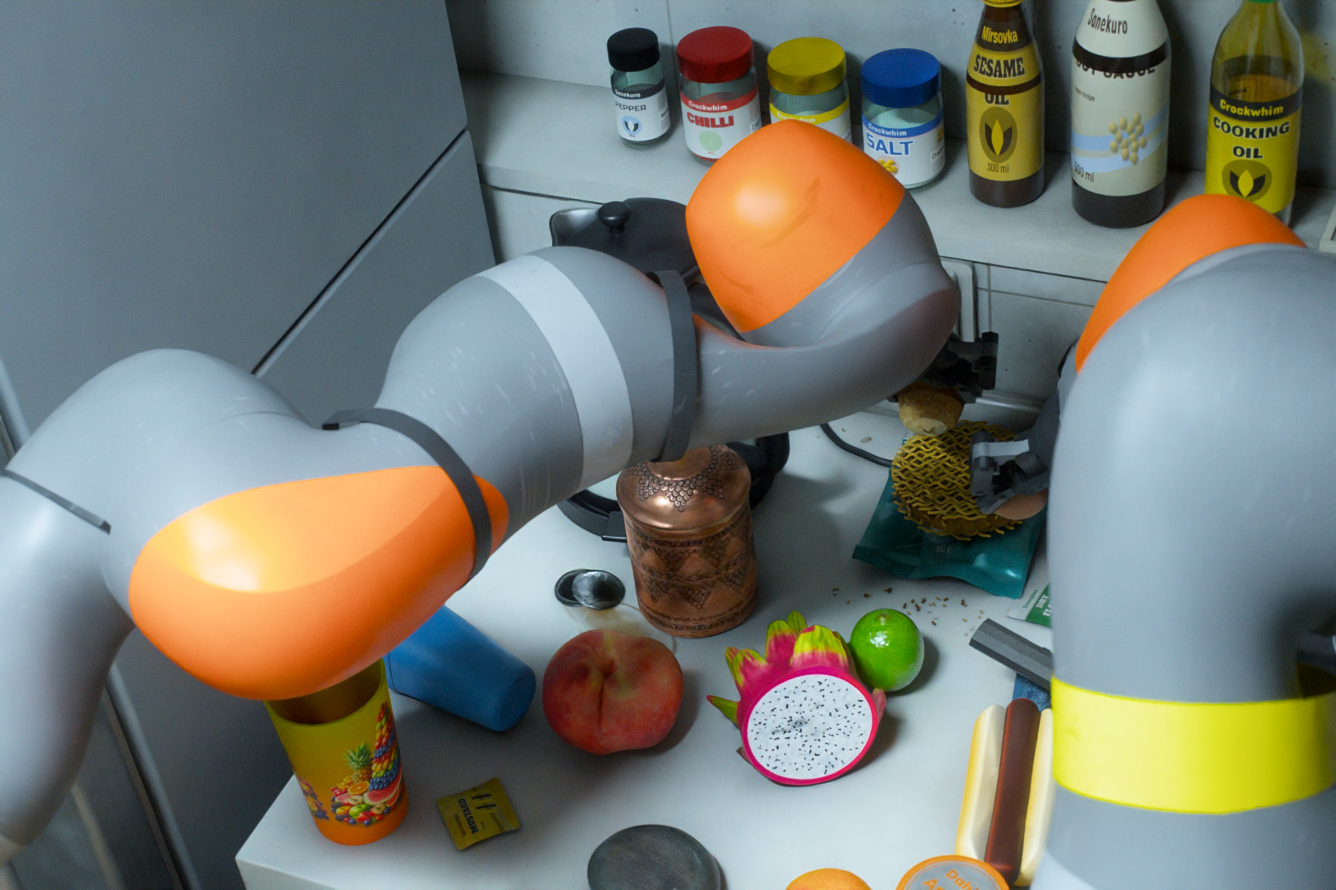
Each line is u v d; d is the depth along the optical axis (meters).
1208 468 0.818
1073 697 0.858
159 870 1.548
